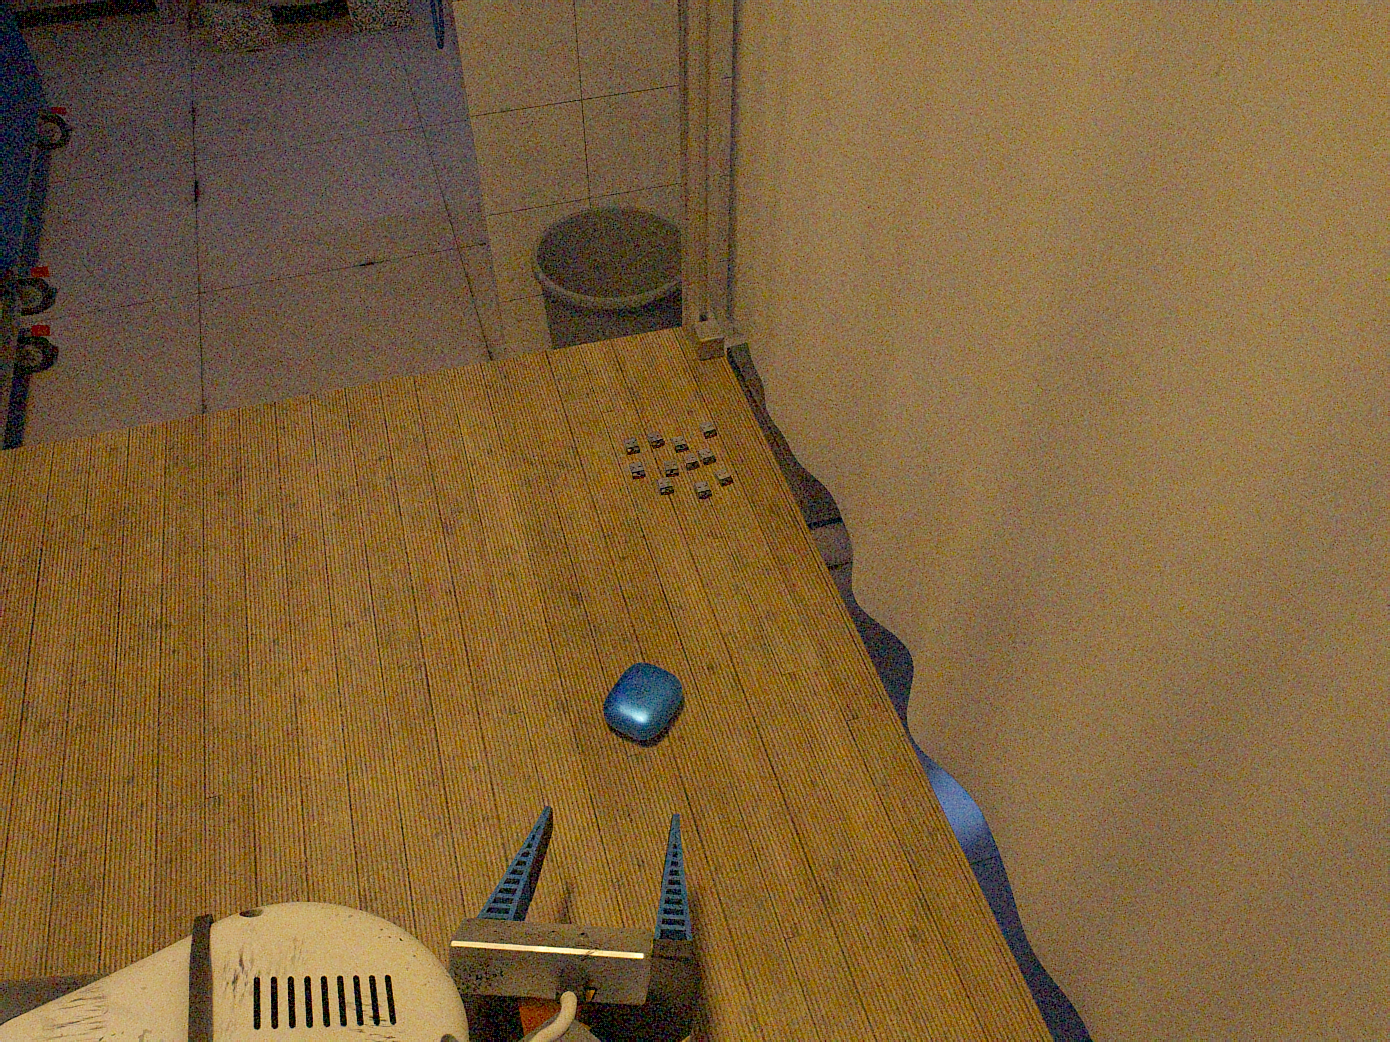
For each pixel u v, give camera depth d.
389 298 2.639
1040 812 0.723
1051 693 0.683
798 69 0.847
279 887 0.793
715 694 0.899
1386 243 0.368
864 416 0.909
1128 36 0.461
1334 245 0.393
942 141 0.644
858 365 0.901
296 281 2.682
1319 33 0.387
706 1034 0.728
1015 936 1.641
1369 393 0.389
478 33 1.908
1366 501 0.404
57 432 2.339
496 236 2.193
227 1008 0.330
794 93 0.864
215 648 0.929
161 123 3.167
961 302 0.690
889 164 0.761
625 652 0.926
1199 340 0.482
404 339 2.539
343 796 0.840
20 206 2.572
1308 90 0.397
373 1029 0.340
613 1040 0.559
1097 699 0.622
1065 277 0.544
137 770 0.854
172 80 3.331
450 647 0.929
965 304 0.688
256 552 0.997
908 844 0.815
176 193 2.932
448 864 0.805
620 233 2.209
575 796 0.840
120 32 3.535
